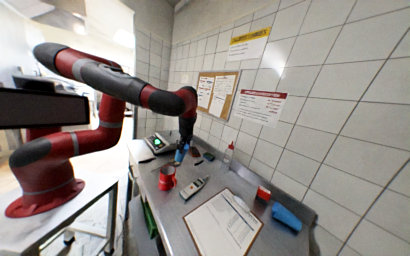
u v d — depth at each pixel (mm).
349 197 497
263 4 712
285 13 632
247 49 777
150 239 863
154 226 848
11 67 1708
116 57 3846
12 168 480
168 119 1712
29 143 471
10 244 466
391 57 430
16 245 464
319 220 561
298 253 449
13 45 1812
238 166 816
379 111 443
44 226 516
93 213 1168
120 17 2012
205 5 1068
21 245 465
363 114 464
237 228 469
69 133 535
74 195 632
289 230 520
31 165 484
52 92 508
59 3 1576
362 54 466
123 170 1737
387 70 434
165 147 864
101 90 344
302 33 583
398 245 439
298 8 595
